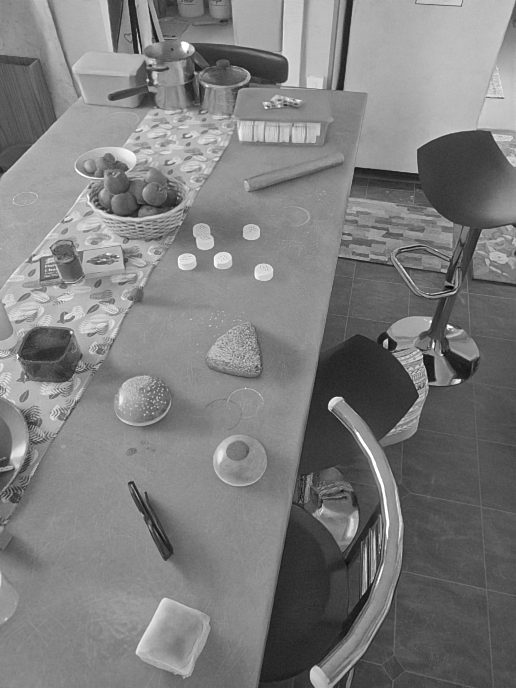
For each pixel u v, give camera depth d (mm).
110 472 916
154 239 1341
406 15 2599
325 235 1351
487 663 1536
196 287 1225
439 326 2171
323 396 1436
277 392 1027
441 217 2942
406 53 2714
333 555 1102
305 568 1076
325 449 1327
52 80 2820
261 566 812
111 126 1731
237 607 774
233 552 826
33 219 1399
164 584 795
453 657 1546
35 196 1469
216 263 1261
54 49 2698
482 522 1808
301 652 986
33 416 992
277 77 1895
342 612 1036
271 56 1864
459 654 1551
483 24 2562
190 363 1076
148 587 793
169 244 1328
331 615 1026
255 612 770
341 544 1746
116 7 2444
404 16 2604
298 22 2396
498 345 2332
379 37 2688
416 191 3123
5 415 984
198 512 869
